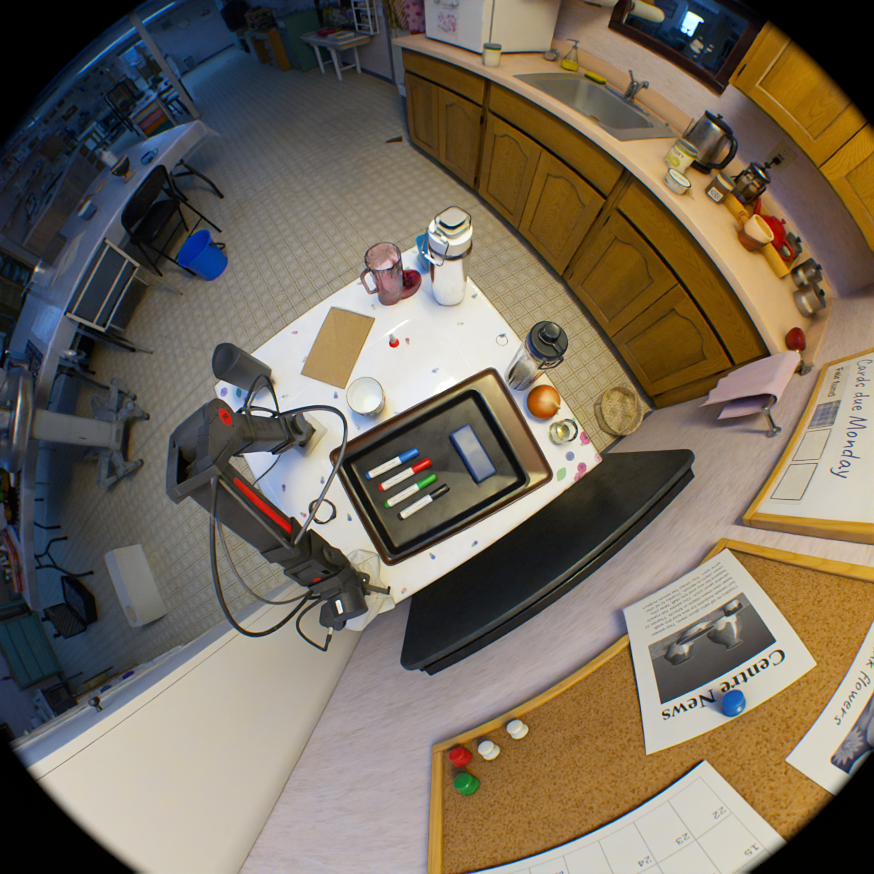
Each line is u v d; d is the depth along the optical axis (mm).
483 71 690
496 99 811
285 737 452
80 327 1060
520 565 726
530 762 246
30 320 809
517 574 691
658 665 272
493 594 669
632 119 706
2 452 456
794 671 115
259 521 321
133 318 1555
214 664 454
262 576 1400
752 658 173
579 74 688
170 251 1605
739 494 443
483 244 1558
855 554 134
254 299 1540
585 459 713
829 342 435
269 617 729
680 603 337
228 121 1799
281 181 1638
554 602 615
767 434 484
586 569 572
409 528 690
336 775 351
